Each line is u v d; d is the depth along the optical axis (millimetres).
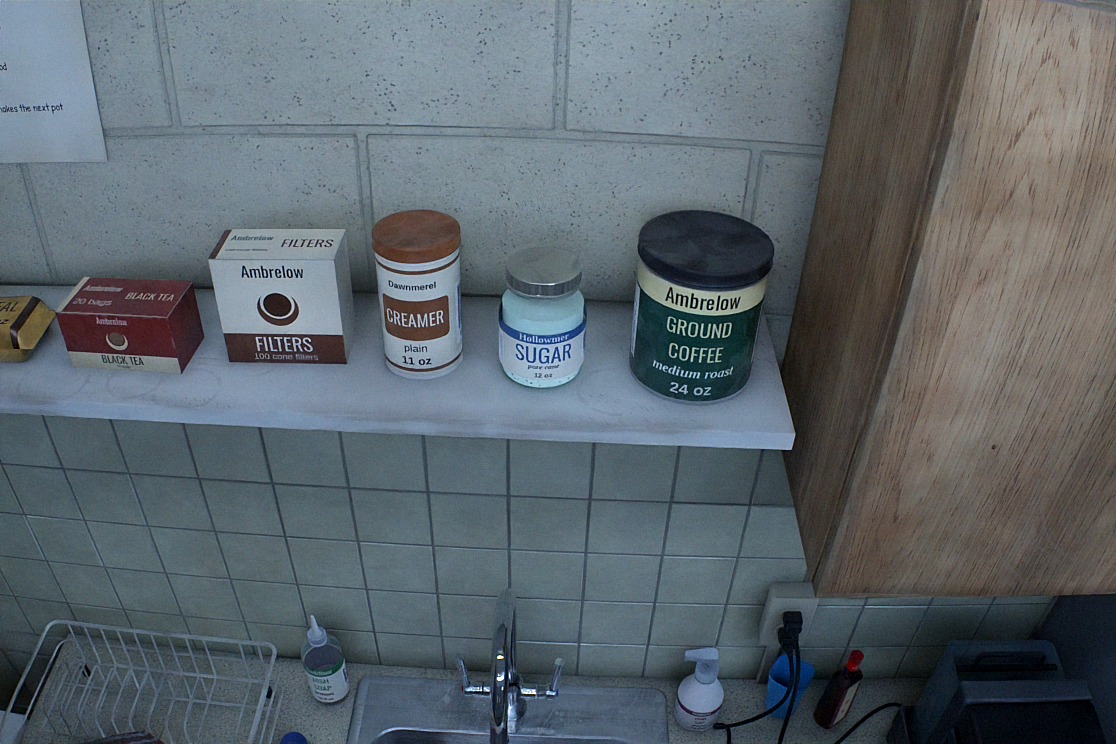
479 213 988
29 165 949
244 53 877
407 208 985
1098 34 552
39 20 844
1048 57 565
